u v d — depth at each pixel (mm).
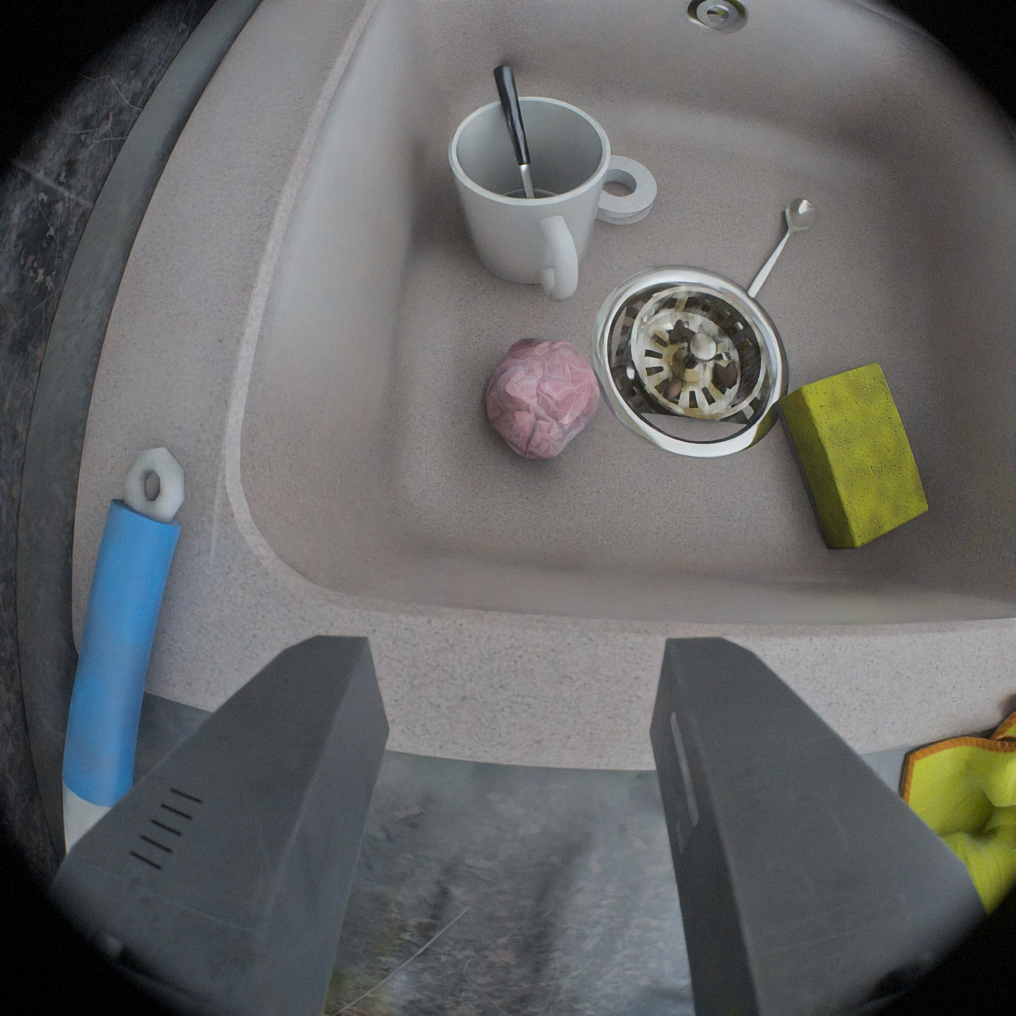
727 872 51
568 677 145
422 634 147
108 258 164
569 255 247
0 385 137
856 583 280
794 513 315
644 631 147
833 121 290
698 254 330
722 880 52
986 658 143
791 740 69
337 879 66
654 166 334
